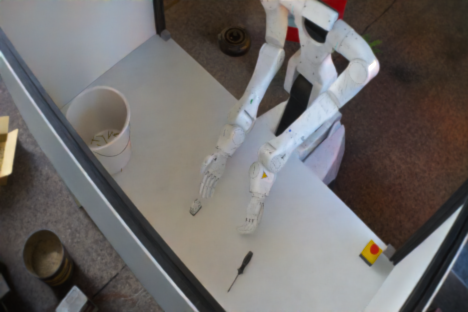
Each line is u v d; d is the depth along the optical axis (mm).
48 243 2343
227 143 1783
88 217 2606
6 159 2613
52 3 1577
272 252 1761
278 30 1794
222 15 3380
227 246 1764
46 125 1040
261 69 1846
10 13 1435
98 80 2092
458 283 1674
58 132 995
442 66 3303
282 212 1839
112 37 1995
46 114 1015
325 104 1746
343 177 2810
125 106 1743
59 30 1700
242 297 1676
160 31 2189
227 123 1846
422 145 2952
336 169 2580
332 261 1754
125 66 2135
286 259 1751
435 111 3093
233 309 1654
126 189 1849
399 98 3121
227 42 3092
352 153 2892
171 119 2011
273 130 2321
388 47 3341
